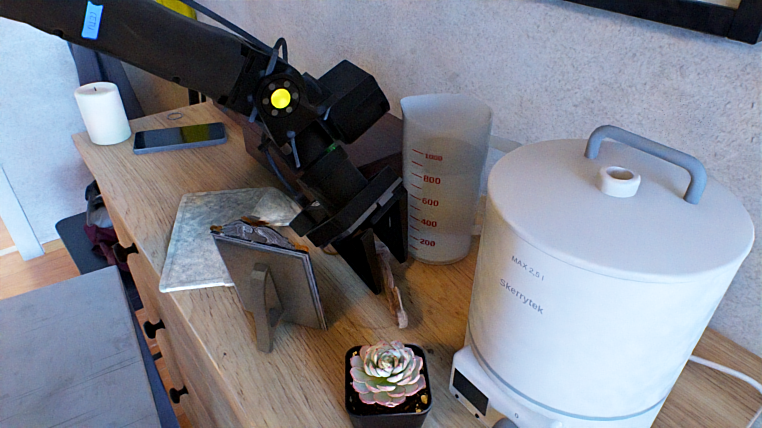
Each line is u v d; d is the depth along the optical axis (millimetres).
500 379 409
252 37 419
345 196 527
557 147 422
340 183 526
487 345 412
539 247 322
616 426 390
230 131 932
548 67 627
